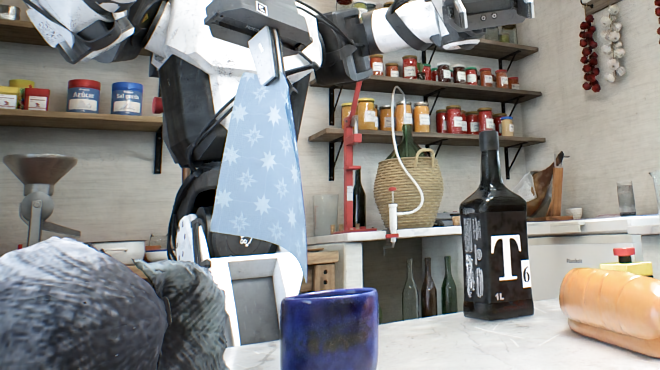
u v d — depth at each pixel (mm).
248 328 990
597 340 698
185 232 1056
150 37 1089
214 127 1055
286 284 1019
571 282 735
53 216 2349
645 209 2930
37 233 1828
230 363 704
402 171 2701
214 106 1067
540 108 3626
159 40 1088
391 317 3032
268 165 672
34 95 2246
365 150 3134
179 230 1093
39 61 2427
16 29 2256
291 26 704
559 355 627
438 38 1258
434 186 2736
